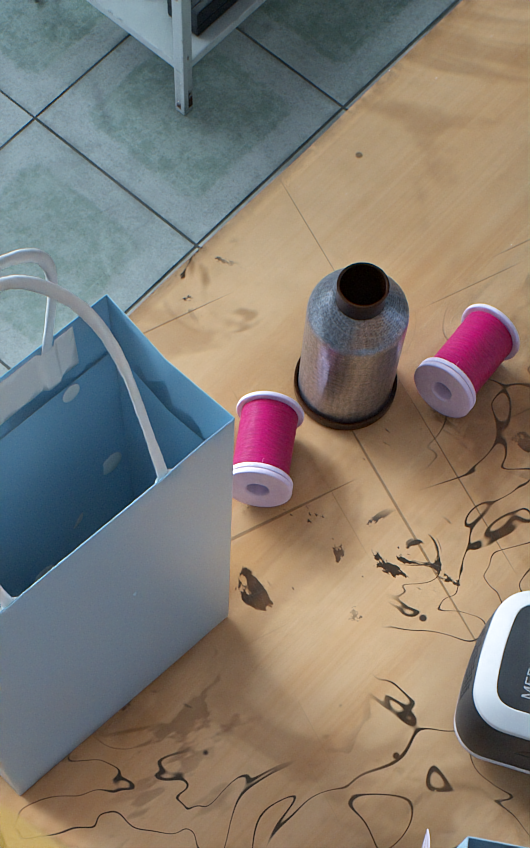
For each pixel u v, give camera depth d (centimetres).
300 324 58.7
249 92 164.4
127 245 158.4
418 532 56.1
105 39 166.3
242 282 59.2
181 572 46.2
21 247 158.2
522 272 59.5
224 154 162.0
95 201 160.0
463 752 53.6
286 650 54.7
